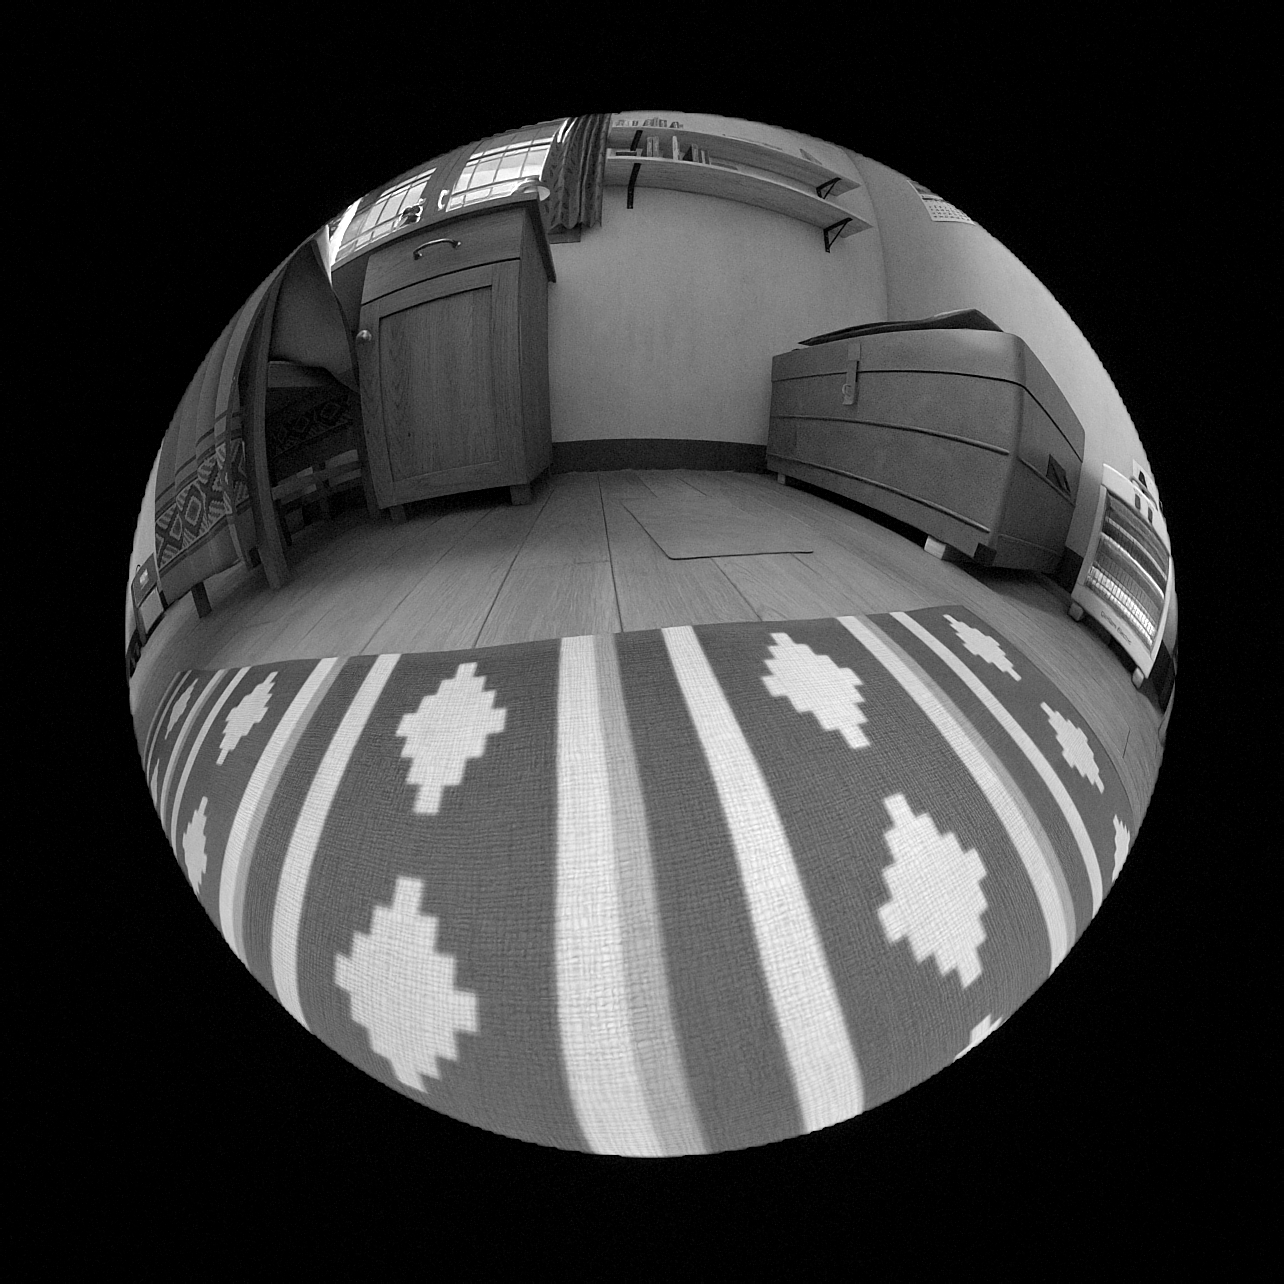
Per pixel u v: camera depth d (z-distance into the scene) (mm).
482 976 74
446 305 382
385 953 68
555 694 202
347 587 362
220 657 212
